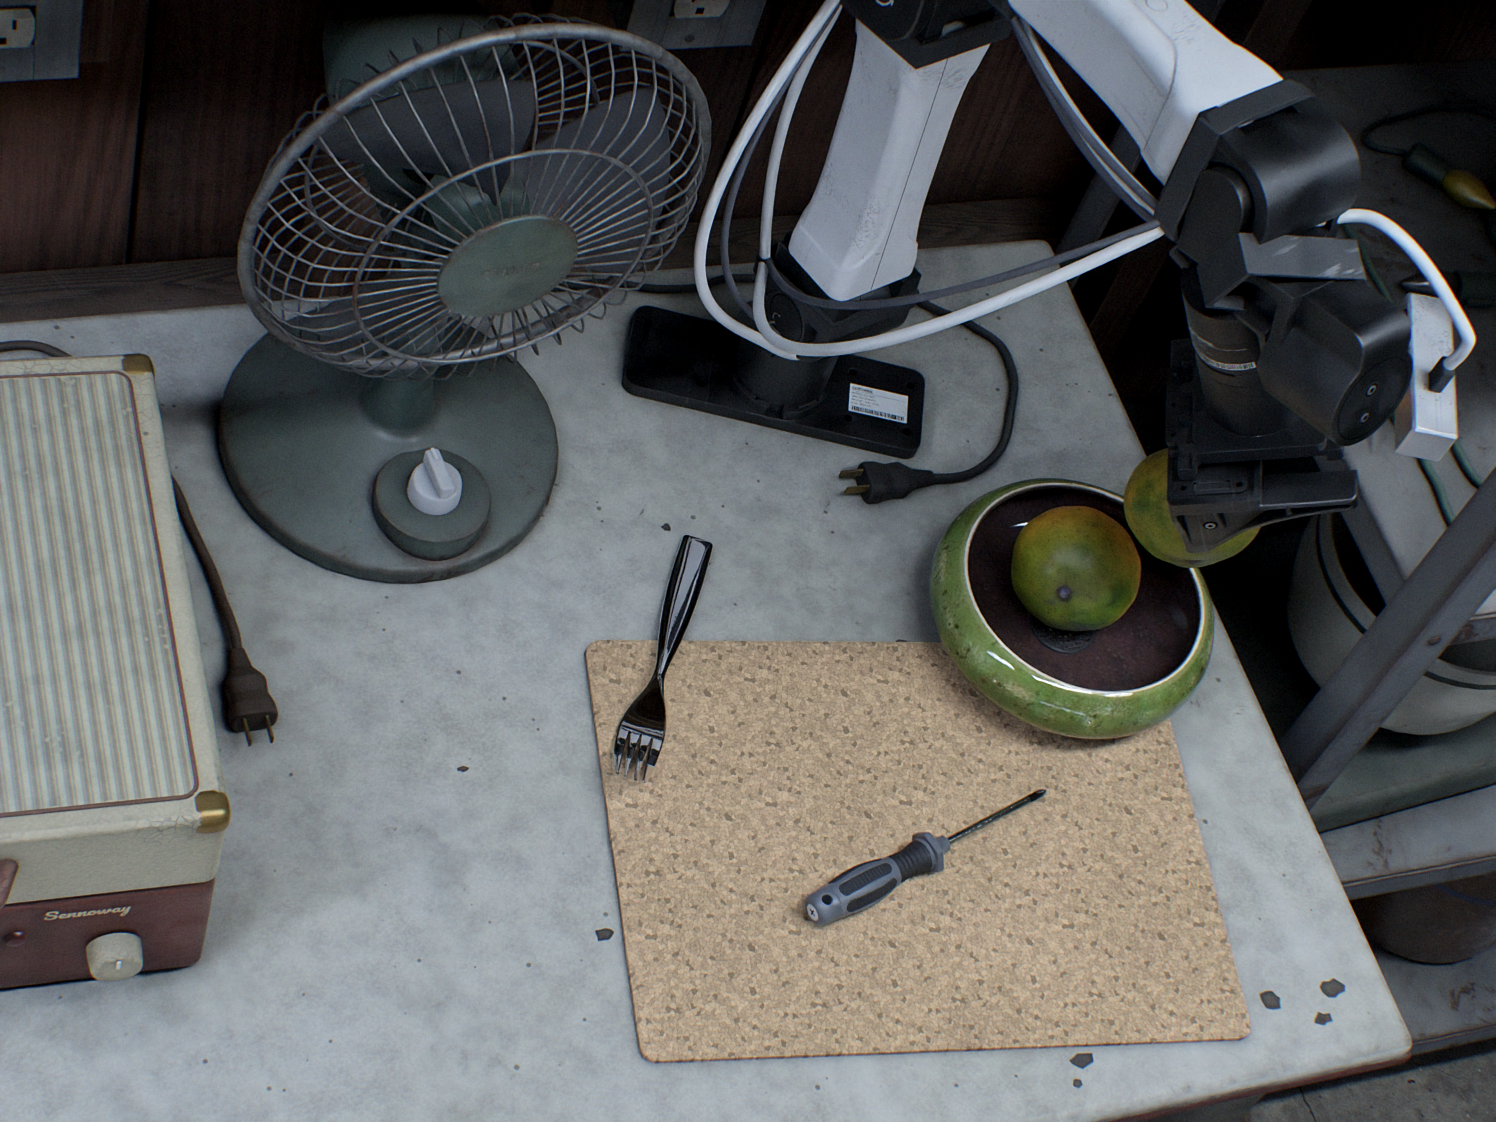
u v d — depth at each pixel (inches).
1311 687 79.63
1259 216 51.80
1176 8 53.87
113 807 51.54
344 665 62.58
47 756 51.78
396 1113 56.81
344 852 59.90
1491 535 61.21
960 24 59.72
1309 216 52.49
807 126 76.35
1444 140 74.04
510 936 59.76
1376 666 65.99
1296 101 52.86
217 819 52.01
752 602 66.46
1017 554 65.97
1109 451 72.14
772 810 63.06
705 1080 58.99
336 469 64.20
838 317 64.74
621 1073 58.59
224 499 64.32
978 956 62.24
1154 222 53.51
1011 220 81.43
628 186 58.89
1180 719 67.72
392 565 63.72
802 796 63.48
